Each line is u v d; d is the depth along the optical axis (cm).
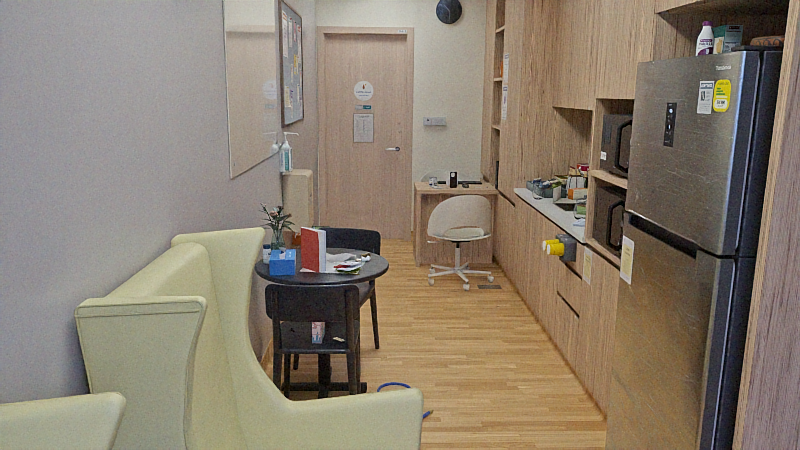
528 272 477.6
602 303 318.9
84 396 94.8
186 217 226.1
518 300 520.1
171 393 144.5
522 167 519.4
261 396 214.3
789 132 176.7
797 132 176.8
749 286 195.4
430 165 706.7
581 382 367.4
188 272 180.5
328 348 303.7
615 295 301.4
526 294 483.8
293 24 489.8
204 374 176.3
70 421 91.8
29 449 90.7
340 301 292.9
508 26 556.3
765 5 232.1
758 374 191.5
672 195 222.0
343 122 701.7
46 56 130.9
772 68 182.1
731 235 191.8
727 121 188.1
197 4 238.5
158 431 146.9
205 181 250.5
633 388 255.3
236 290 208.7
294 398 350.4
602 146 326.9
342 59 688.0
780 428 195.4
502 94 582.3
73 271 142.8
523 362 400.5
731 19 259.8
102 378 143.9
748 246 192.8
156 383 143.7
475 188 611.6
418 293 535.3
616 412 274.3
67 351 140.2
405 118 699.9
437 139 701.0
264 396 214.4
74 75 142.9
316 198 689.8
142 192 184.1
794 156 178.2
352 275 320.1
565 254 361.8
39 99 128.2
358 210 722.3
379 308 497.2
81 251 146.6
